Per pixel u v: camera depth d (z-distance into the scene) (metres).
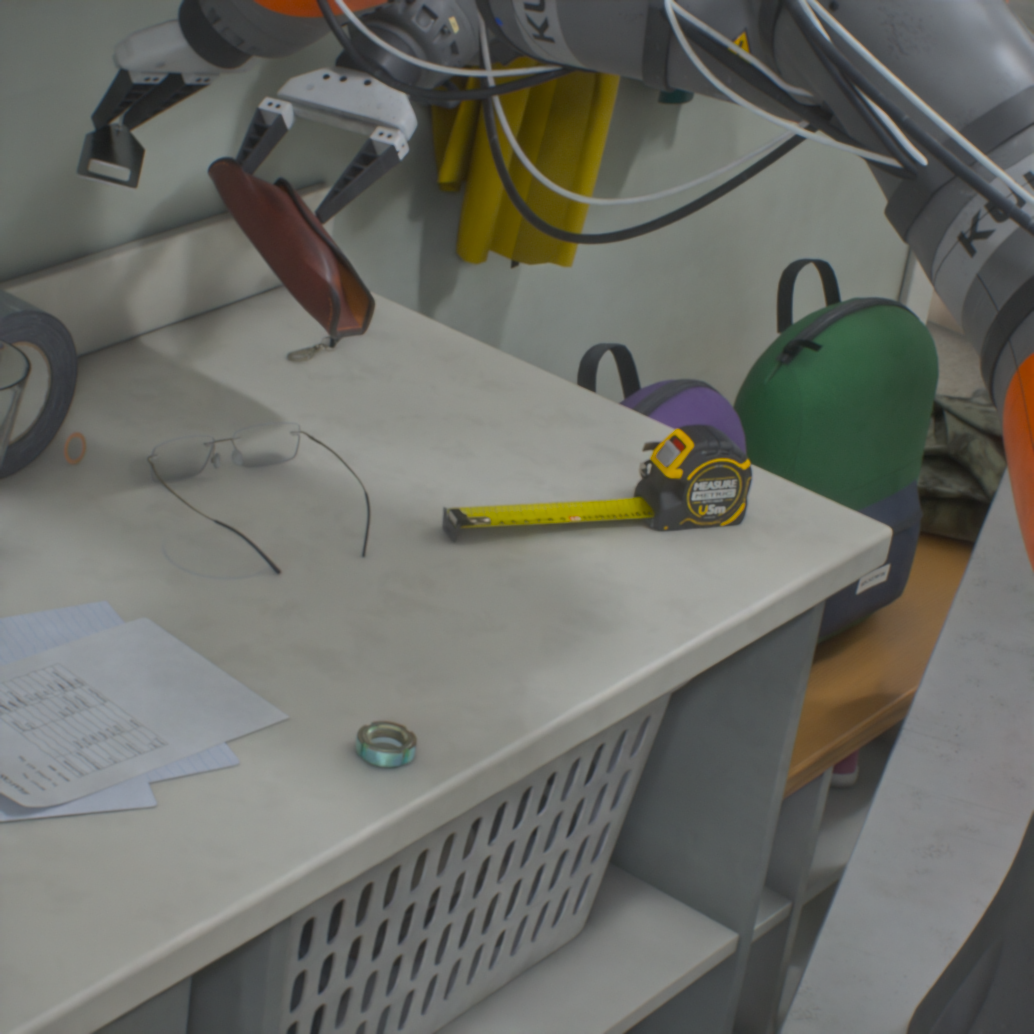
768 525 2.116
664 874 2.377
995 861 1.794
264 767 1.738
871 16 1.525
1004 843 1.814
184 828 1.669
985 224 1.495
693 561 2.050
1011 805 1.856
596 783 2.177
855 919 1.717
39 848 1.632
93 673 1.803
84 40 2.101
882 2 1.523
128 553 1.950
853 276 3.284
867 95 1.377
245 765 1.737
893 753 1.894
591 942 2.307
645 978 2.274
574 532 2.065
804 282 3.191
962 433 3.135
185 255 2.267
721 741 2.293
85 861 1.627
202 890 1.617
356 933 1.972
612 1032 2.218
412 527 2.039
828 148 3.109
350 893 1.932
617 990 2.255
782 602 2.032
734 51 1.693
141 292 2.241
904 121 1.353
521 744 1.804
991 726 1.943
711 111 2.875
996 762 1.901
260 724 1.778
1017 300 1.467
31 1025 1.494
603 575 2.013
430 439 2.169
